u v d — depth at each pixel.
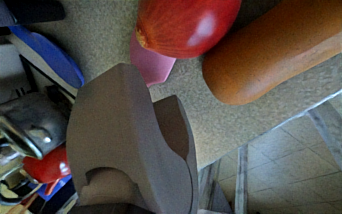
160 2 0.075
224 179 1.708
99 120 0.093
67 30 0.225
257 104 0.154
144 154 0.077
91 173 0.106
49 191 0.575
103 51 0.214
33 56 0.318
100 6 0.176
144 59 0.172
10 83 0.395
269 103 0.148
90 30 0.204
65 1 0.196
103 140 0.089
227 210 1.326
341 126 0.361
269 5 0.110
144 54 0.168
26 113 0.329
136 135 0.078
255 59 0.088
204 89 0.173
